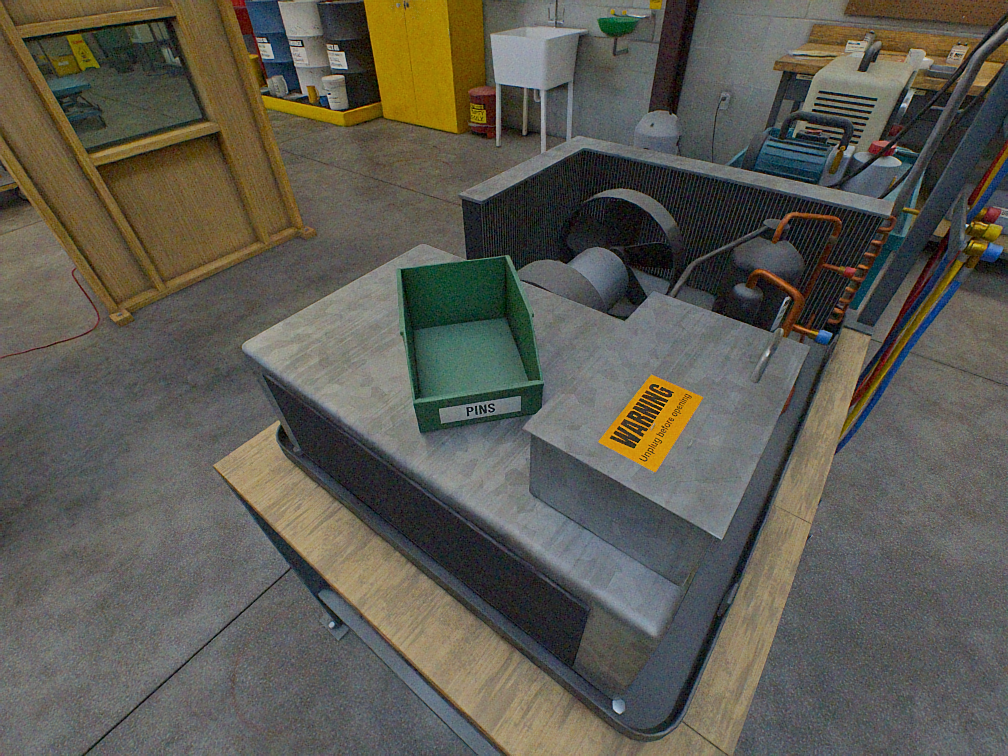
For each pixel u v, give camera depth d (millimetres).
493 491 463
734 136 3520
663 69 3341
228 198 2689
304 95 5277
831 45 2845
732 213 964
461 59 4191
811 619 1283
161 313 2445
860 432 1759
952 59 2424
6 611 1338
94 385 2049
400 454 500
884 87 1217
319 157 4176
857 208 820
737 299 777
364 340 641
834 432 823
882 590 1332
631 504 364
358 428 530
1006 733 1074
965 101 2160
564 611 431
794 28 2953
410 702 1166
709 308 1058
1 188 3444
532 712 535
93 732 1123
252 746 1103
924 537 1445
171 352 2205
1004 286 2461
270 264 2789
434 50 4164
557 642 496
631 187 1069
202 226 2640
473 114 4337
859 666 1194
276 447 828
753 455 365
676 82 3546
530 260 1107
